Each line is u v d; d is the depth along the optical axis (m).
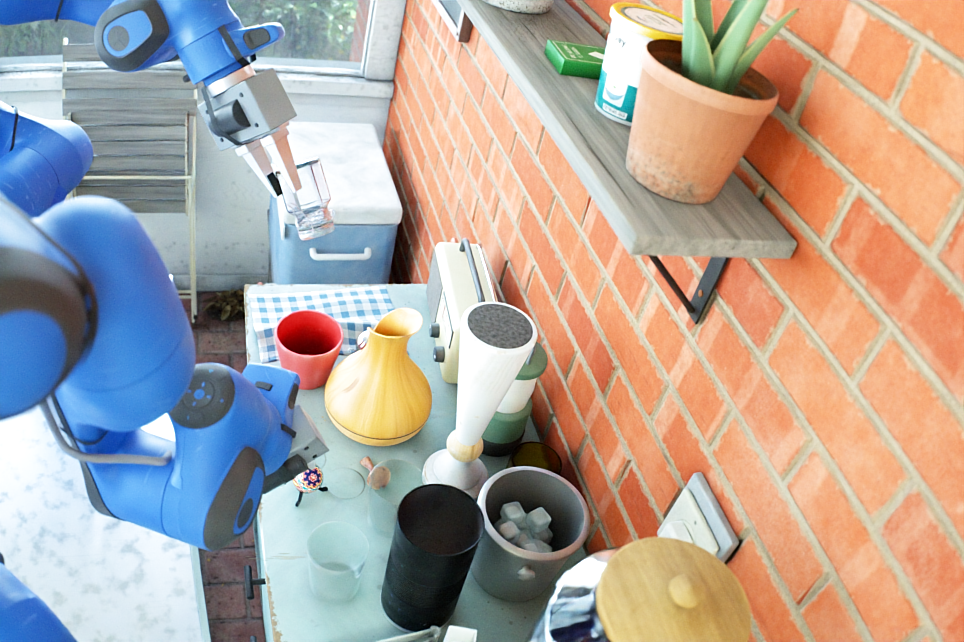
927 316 0.543
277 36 0.872
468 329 0.941
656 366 0.932
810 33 0.655
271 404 0.806
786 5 0.683
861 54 0.596
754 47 0.612
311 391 1.229
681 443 0.876
